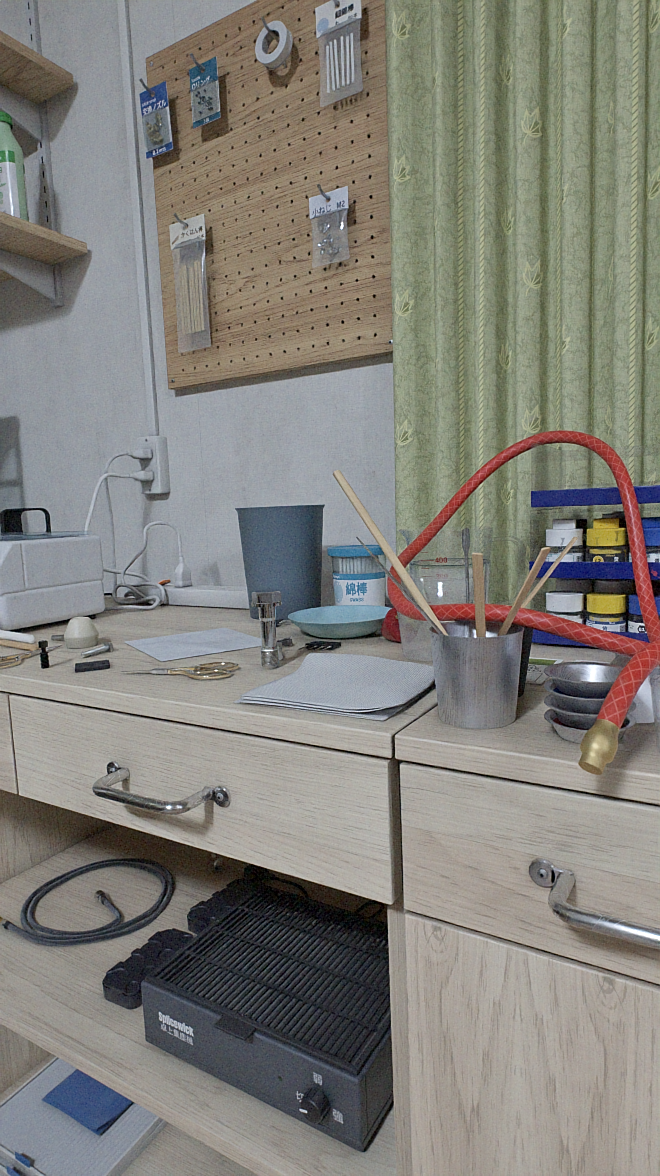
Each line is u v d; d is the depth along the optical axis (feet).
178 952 2.359
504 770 1.247
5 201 3.671
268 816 1.555
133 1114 3.164
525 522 2.653
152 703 1.705
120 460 4.055
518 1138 1.329
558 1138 1.285
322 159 3.063
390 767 1.389
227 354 3.472
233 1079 2.068
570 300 2.467
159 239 3.604
